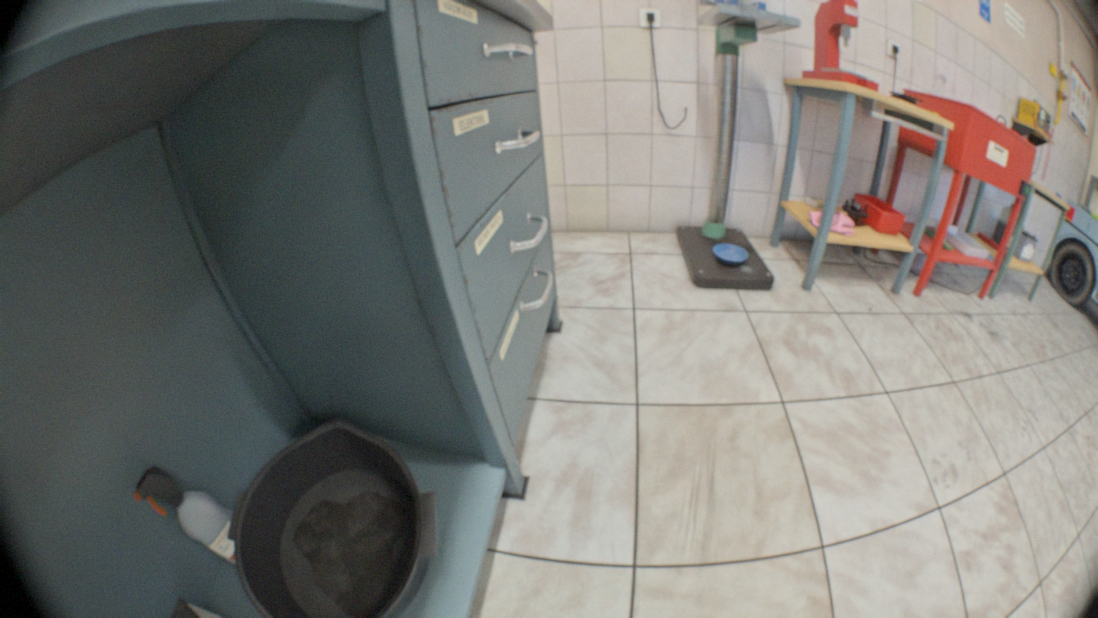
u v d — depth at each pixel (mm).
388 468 526
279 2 101
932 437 531
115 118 124
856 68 956
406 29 216
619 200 1568
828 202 945
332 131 271
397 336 424
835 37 797
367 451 525
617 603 441
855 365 810
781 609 363
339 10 154
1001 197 931
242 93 243
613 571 494
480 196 421
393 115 245
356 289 387
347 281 382
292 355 514
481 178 420
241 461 445
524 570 506
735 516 547
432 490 528
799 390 781
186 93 224
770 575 426
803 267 1294
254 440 490
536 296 759
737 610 388
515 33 500
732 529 525
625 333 1046
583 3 1072
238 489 418
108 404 183
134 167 222
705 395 819
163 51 103
